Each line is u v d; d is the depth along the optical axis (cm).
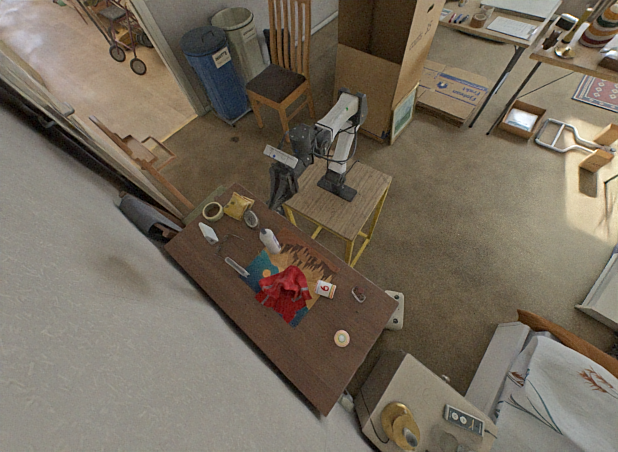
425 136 235.8
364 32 206.8
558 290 164.0
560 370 96.7
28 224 44.2
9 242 36.1
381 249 187.0
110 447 22.7
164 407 31.8
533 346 108.8
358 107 78.3
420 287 171.9
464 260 178.1
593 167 200.5
